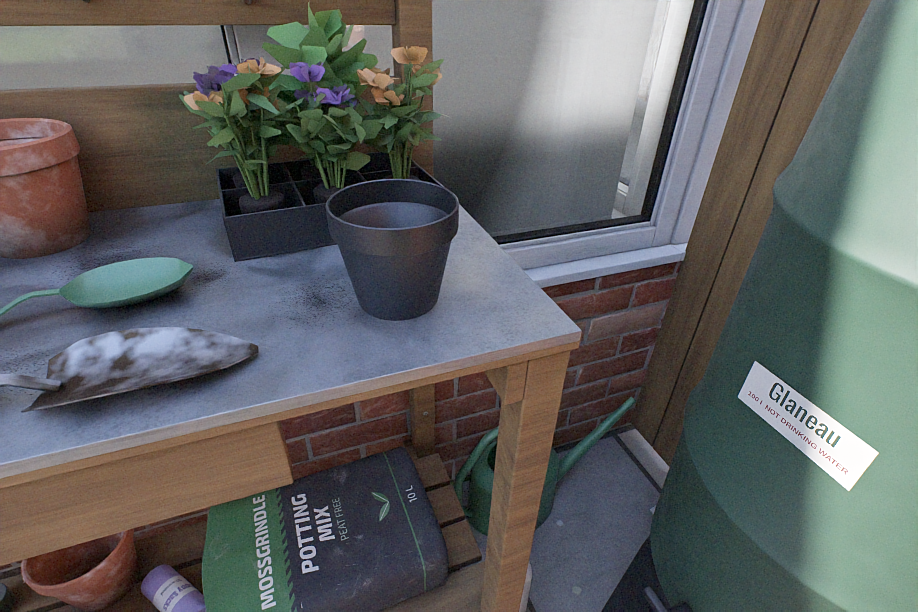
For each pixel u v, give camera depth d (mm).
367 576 731
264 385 355
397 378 373
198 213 605
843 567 454
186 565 856
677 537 666
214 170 627
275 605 694
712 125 995
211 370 348
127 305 435
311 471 1077
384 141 538
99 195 596
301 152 654
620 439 1430
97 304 399
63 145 479
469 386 1114
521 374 441
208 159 618
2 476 298
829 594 469
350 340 402
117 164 585
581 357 1206
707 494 581
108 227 566
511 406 494
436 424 1149
